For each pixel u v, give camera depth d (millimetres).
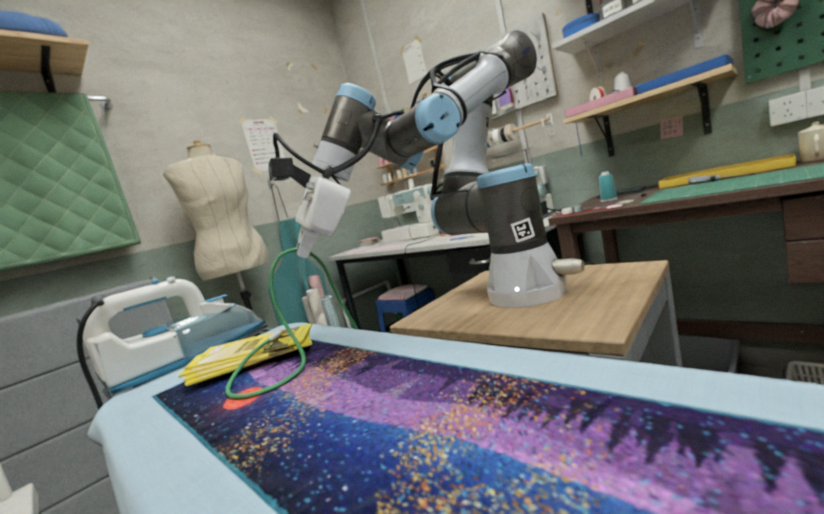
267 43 2289
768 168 1247
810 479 195
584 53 1668
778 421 236
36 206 1477
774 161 1233
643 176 1643
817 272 995
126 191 1751
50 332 1373
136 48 1815
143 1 1848
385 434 319
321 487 273
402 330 613
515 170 554
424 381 395
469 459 266
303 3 2484
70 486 1376
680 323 1647
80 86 1661
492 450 269
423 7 2143
